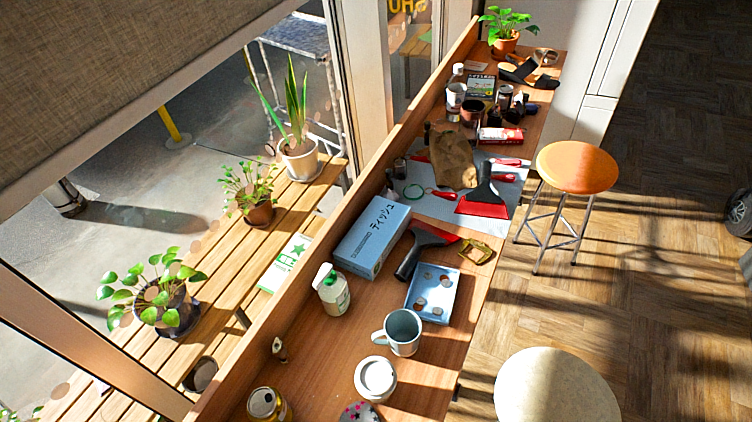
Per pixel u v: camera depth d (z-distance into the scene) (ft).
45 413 3.702
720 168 7.592
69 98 1.595
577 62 6.023
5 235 8.474
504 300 6.198
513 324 5.915
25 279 1.823
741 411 4.816
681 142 8.202
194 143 10.075
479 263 3.251
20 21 1.382
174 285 4.072
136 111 1.849
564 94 6.459
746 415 4.780
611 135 8.581
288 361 2.855
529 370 3.485
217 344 5.567
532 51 5.569
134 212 8.517
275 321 2.844
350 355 2.852
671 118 8.761
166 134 10.506
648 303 5.905
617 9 5.311
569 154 5.322
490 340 5.788
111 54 1.694
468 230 3.514
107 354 2.261
